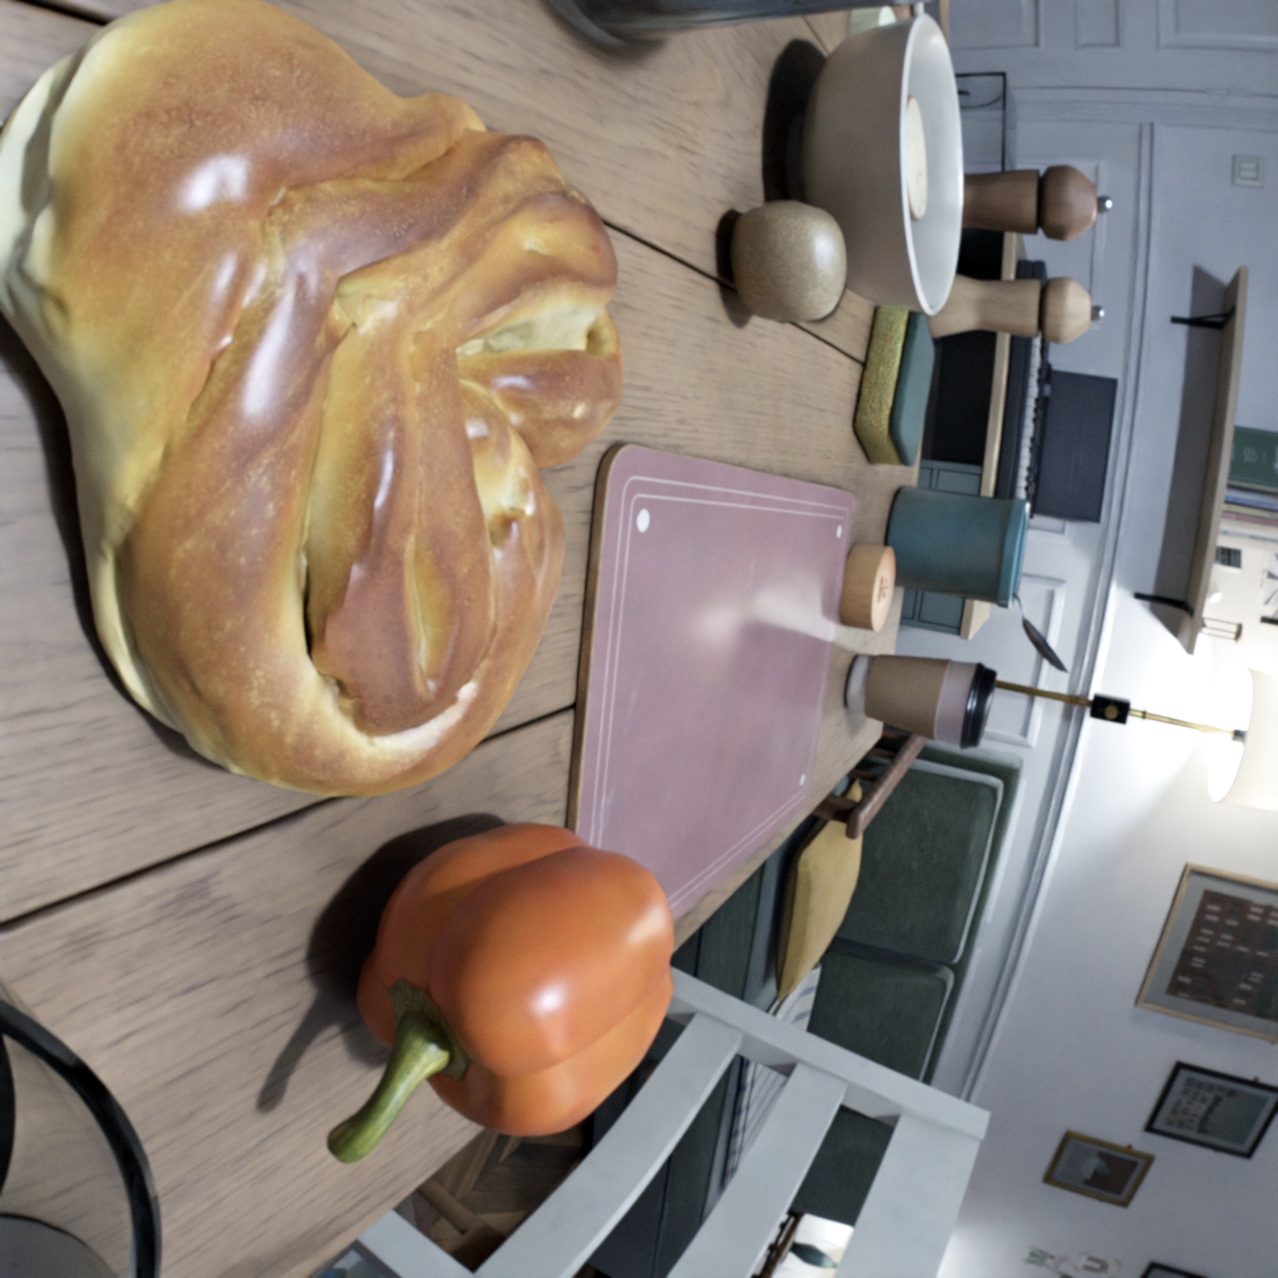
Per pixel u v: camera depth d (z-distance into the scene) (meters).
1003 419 1.676
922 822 1.945
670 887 0.355
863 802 1.495
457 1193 1.579
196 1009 0.153
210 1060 0.157
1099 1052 2.098
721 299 0.300
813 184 0.302
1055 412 1.808
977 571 0.573
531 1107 0.159
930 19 0.278
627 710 0.288
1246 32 1.379
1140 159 1.621
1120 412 1.805
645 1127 0.606
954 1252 2.473
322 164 0.099
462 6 0.157
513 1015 0.149
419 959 0.167
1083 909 2.076
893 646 0.713
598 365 0.165
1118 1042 2.062
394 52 0.145
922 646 2.212
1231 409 1.496
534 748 0.251
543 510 0.151
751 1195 0.553
